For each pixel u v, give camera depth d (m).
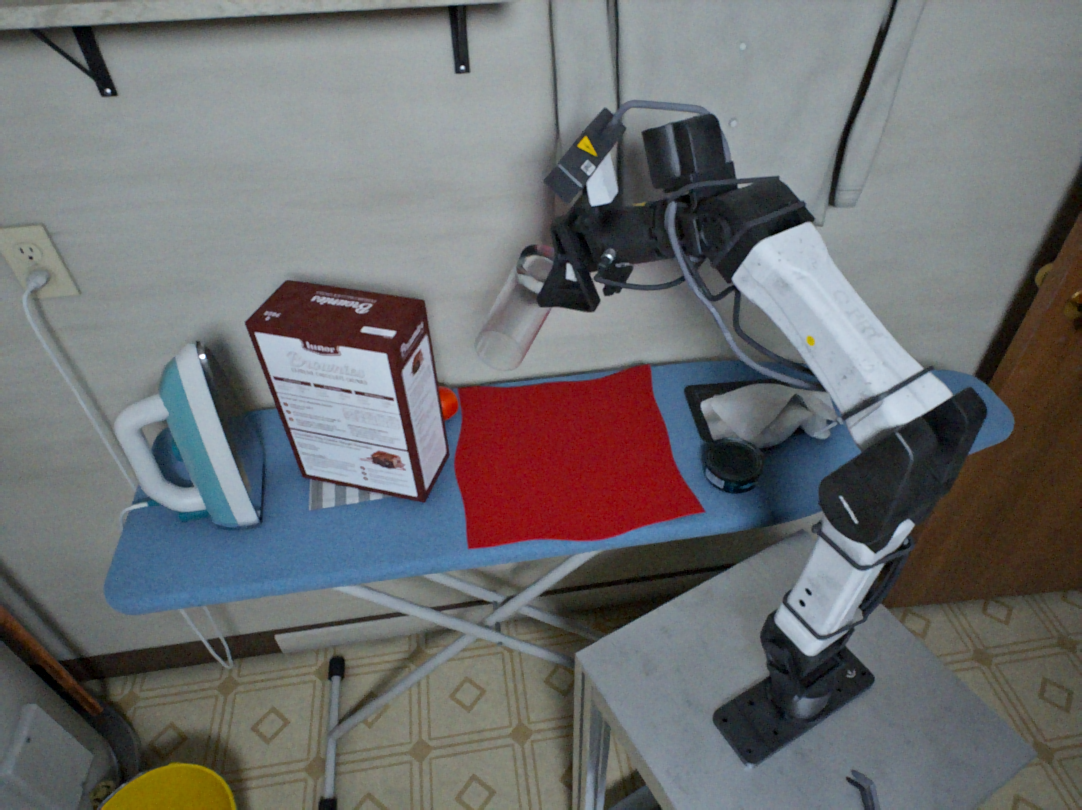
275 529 0.994
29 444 1.236
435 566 0.953
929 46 1.014
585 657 0.892
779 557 0.998
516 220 1.095
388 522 1.000
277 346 0.879
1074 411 1.390
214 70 0.892
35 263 1.015
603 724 0.989
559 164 0.618
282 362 0.897
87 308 1.082
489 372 1.289
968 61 1.038
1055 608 1.852
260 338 0.878
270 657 1.779
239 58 0.887
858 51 0.941
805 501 1.019
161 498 0.969
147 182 0.971
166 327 1.125
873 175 1.140
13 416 1.192
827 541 0.638
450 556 0.957
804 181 1.059
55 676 1.394
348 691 1.712
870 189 1.157
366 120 0.961
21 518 1.350
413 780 1.563
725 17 0.893
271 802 1.534
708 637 0.910
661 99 0.954
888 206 1.184
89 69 0.866
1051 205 1.236
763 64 0.946
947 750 0.805
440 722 1.655
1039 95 1.092
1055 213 1.249
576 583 1.795
